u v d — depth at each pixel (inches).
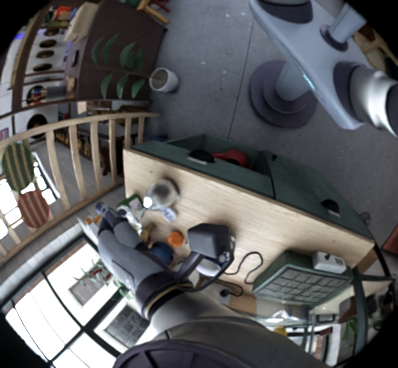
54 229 21.80
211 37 30.38
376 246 13.54
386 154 17.31
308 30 4.83
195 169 15.49
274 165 24.06
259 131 39.05
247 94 35.78
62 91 22.10
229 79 35.71
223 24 26.37
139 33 25.21
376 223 25.41
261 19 6.63
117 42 21.91
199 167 15.64
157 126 52.32
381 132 16.53
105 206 7.23
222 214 15.16
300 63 7.72
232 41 29.03
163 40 35.51
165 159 16.56
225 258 12.41
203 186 14.72
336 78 5.95
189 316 2.72
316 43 5.32
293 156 37.37
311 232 11.53
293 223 12.13
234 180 14.41
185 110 45.48
